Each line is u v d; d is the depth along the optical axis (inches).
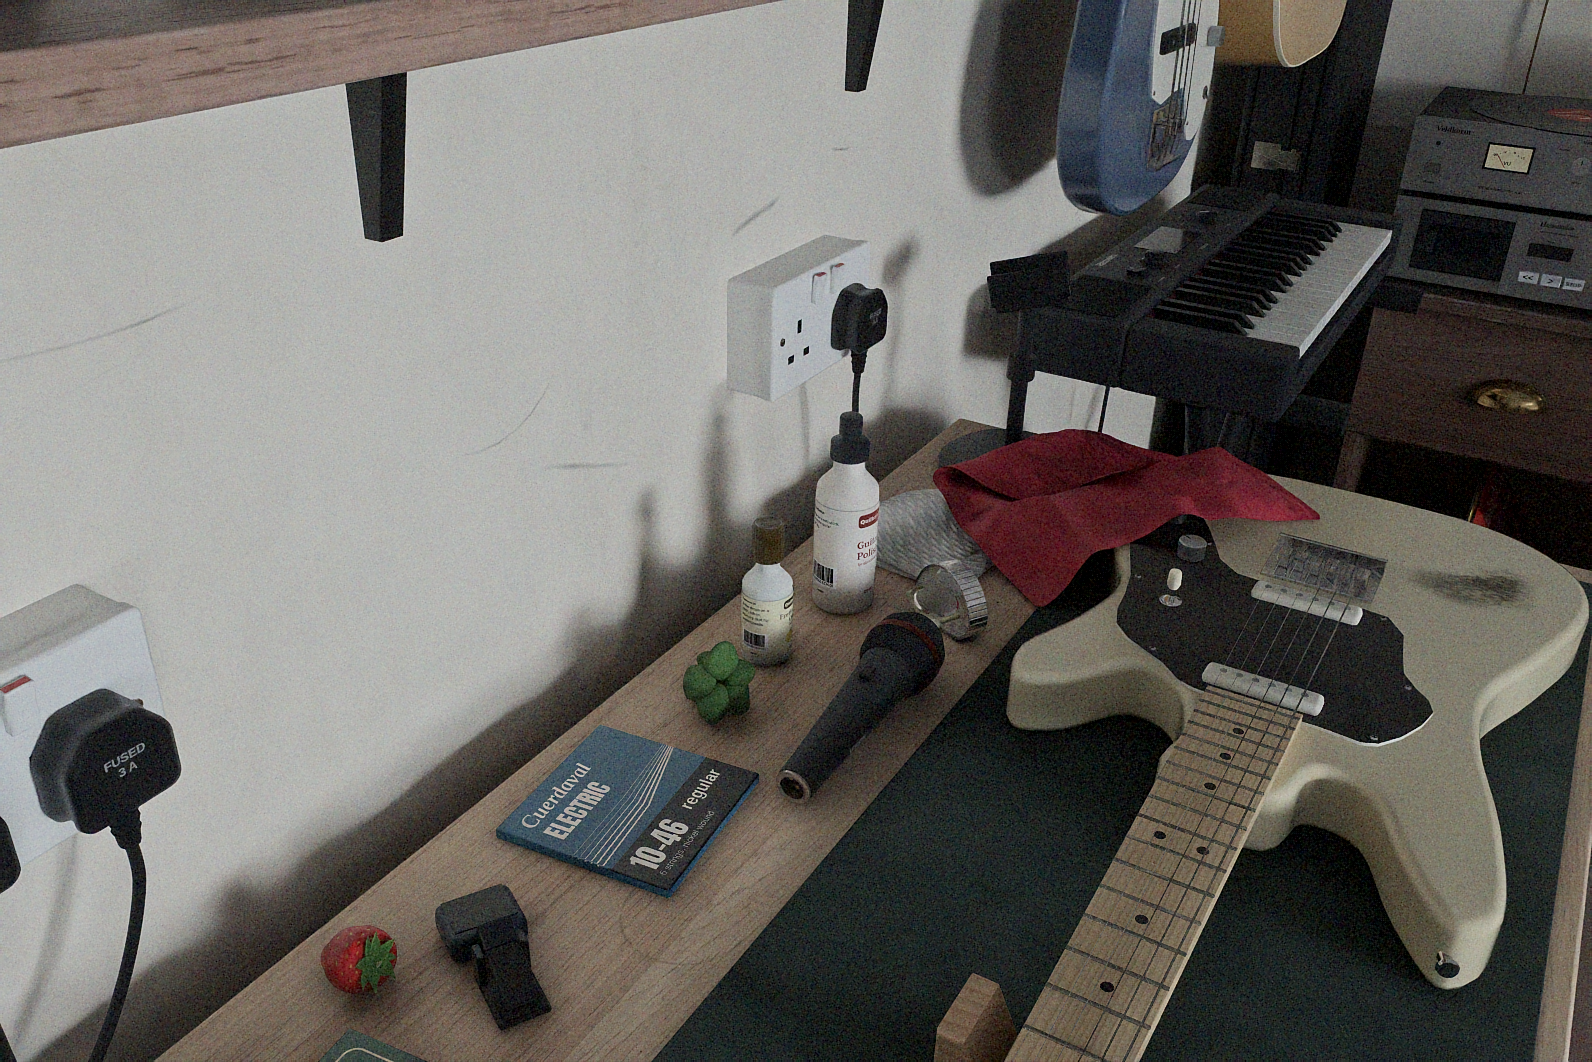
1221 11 56.12
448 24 15.85
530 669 34.88
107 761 21.29
